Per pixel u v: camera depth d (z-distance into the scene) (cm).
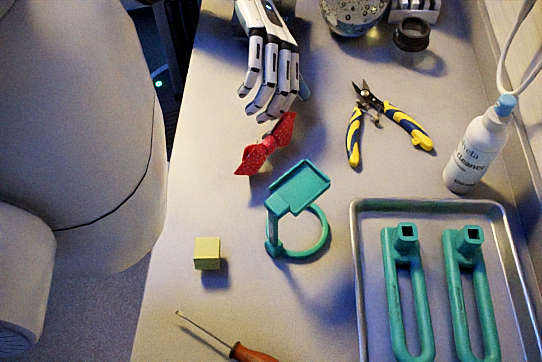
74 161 18.7
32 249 19.0
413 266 46.7
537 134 50.2
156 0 67.7
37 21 17.5
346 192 53.4
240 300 46.7
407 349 43.8
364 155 56.2
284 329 45.1
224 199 53.1
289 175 44.2
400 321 43.5
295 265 48.7
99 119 18.9
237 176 54.8
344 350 44.0
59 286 142.1
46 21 17.8
